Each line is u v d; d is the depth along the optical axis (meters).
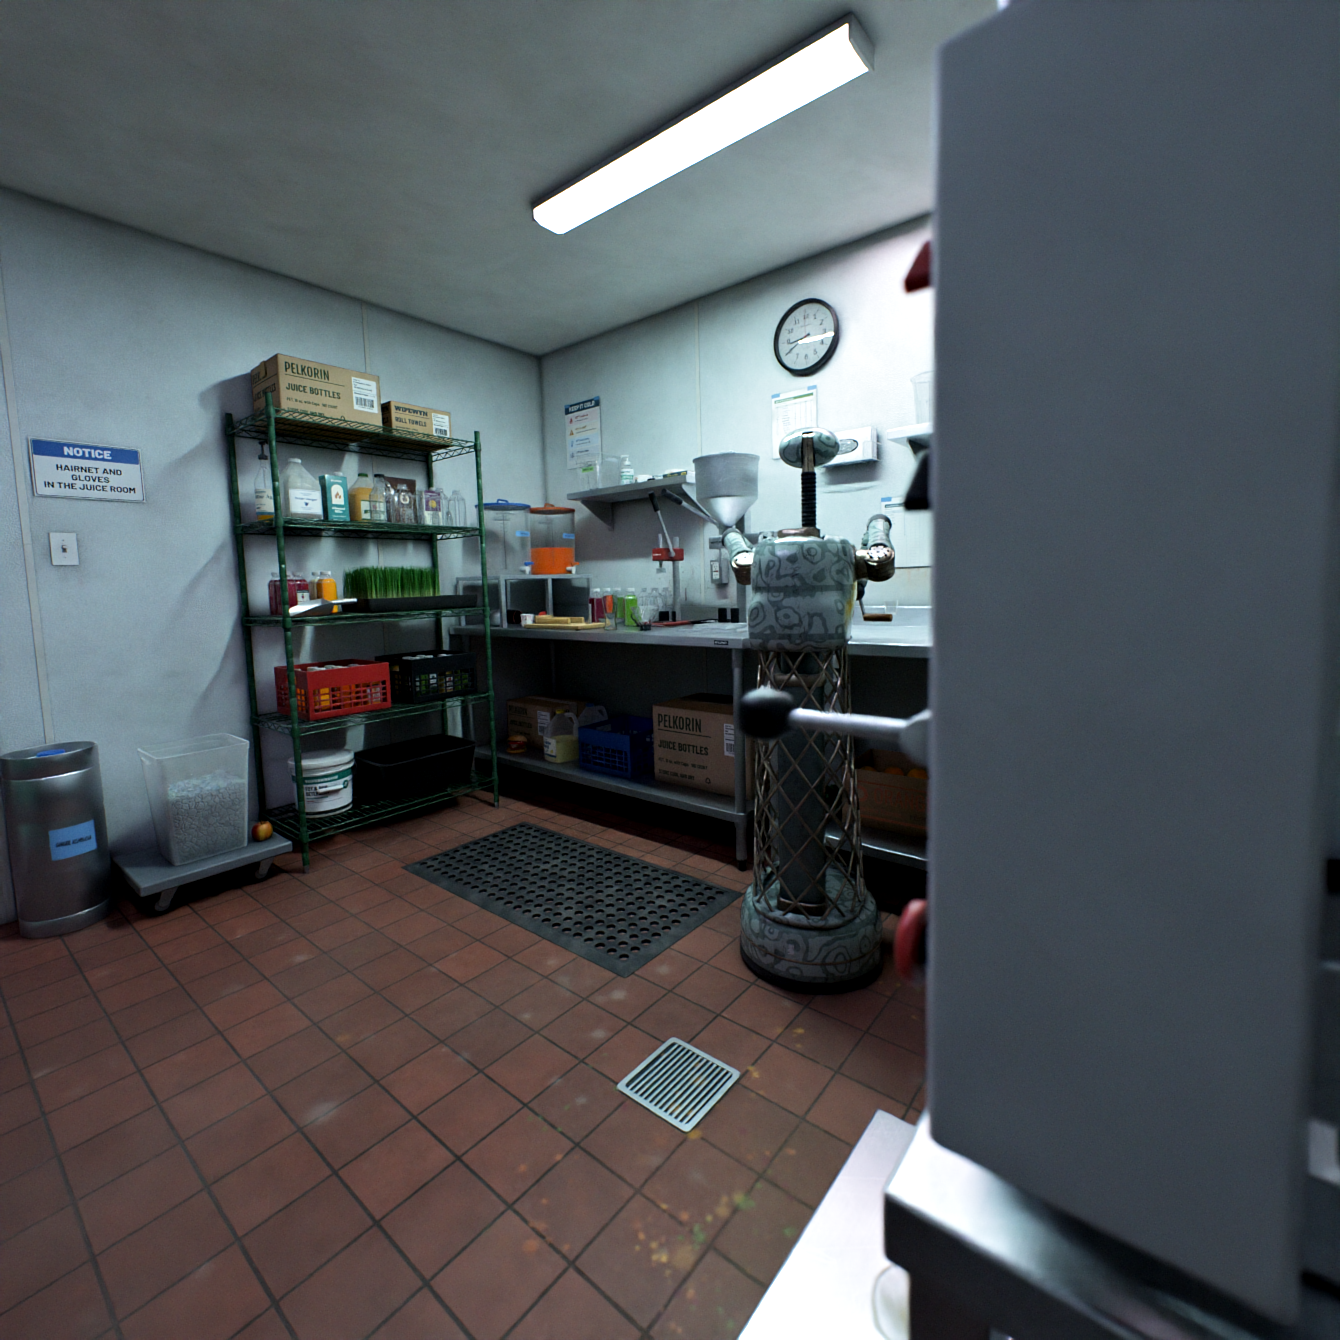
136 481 2.422
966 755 0.262
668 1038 1.549
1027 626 0.245
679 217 2.421
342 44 1.614
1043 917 0.250
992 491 0.248
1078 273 0.225
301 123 1.882
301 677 2.578
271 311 2.755
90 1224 1.128
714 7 1.538
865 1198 0.721
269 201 2.252
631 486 3.135
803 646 1.626
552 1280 1.017
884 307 2.572
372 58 1.659
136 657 2.444
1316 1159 0.337
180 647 2.548
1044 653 0.242
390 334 3.156
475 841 2.760
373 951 1.957
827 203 2.357
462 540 3.497
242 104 1.802
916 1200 0.325
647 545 3.451
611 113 1.876
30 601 2.216
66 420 2.273
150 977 1.855
